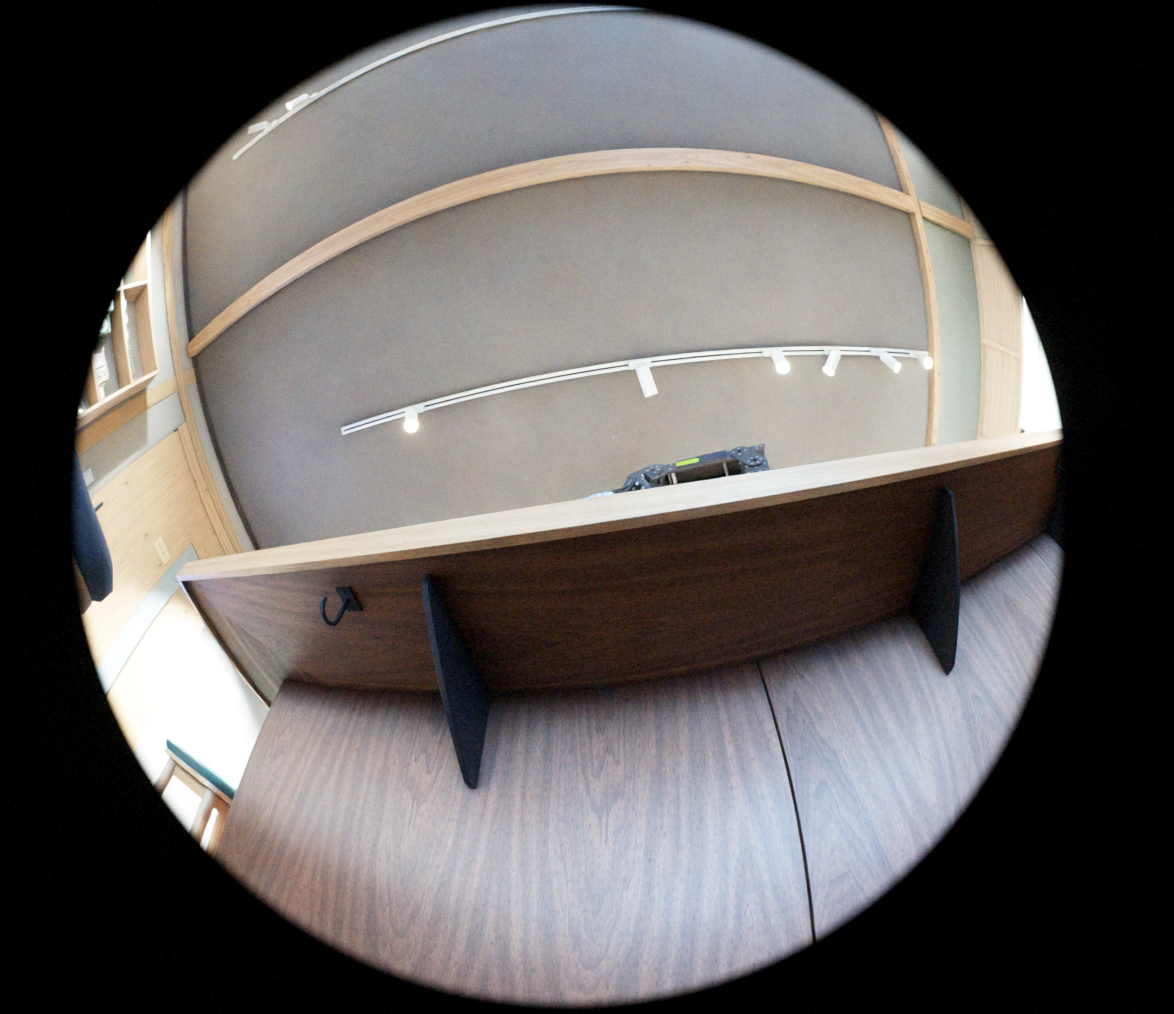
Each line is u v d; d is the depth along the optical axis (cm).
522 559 41.5
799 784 30.8
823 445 182.4
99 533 12.9
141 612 106.6
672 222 139.3
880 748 29.5
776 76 81.6
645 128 115.1
